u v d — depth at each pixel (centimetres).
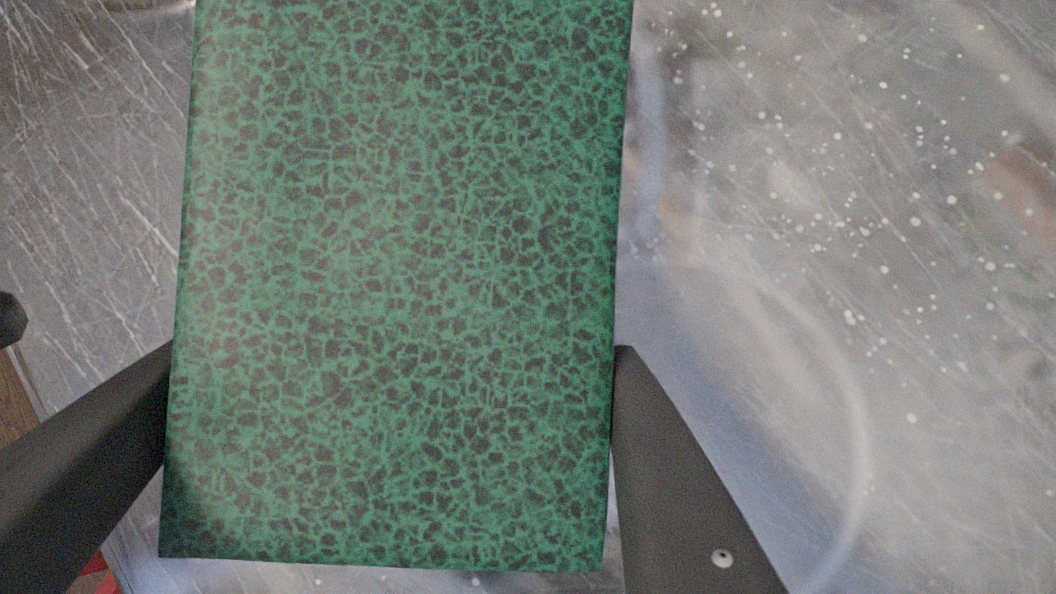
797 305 20.8
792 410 20.3
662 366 21.0
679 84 22.6
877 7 22.3
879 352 20.3
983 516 19.2
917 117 21.5
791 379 20.5
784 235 21.3
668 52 22.8
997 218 20.6
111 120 24.9
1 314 9.4
